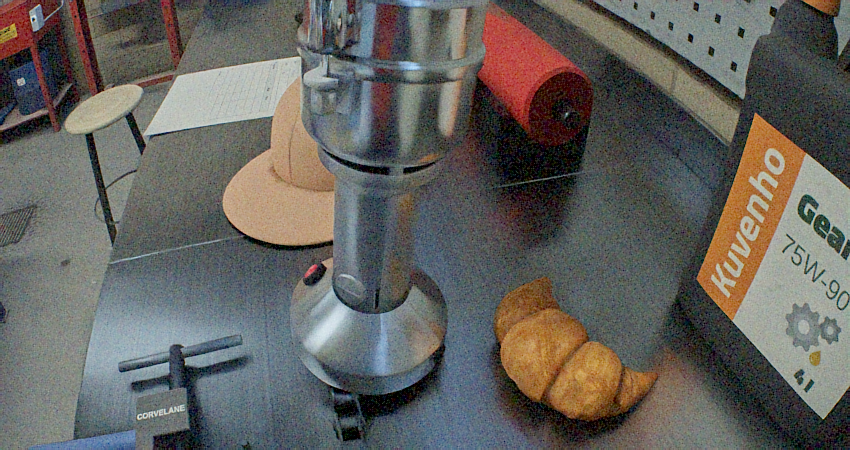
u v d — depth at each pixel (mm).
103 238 1887
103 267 1753
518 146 548
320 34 192
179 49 2862
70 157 2438
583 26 757
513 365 323
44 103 2676
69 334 1489
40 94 2623
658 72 602
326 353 321
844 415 239
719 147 499
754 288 303
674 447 300
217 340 360
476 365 363
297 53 839
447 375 357
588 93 500
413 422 329
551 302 349
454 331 388
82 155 2442
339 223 299
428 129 236
